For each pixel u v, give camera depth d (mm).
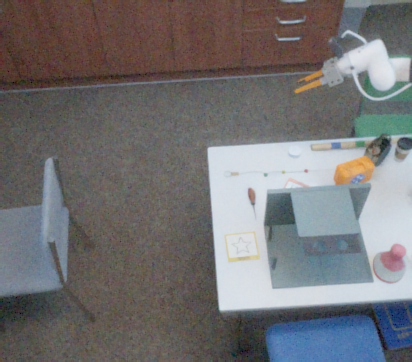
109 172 3107
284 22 3033
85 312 2486
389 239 1992
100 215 2941
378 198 2097
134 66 3299
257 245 1995
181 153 3168
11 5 2894
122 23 3031
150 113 3359
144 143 3222
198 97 3423
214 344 2512
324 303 1860
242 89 3450
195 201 2972
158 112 3361
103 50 3183
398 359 2444
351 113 3301
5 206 2996
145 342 2529
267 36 3163
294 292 1886
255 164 2212
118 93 3468
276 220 2000
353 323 2084
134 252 2803
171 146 3201
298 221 1780
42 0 2879
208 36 3139
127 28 3061
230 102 3389
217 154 2248
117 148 3207
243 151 2253
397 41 3659
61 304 2652
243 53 3261
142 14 2988
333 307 2595
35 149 3224
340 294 1876
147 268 2748
